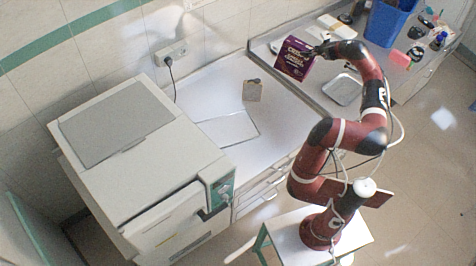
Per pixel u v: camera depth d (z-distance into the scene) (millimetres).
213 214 1341
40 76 1298
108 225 1511
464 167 2653
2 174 1525
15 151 1489
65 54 1305
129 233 1118
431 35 2209
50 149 1651
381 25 2011
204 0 1571
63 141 1286
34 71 1259
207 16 1672
